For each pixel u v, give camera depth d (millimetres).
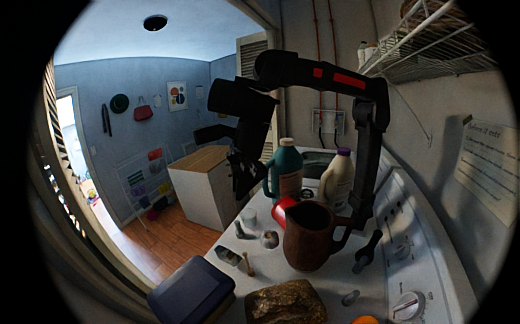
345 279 305
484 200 109
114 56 853
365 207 381
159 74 1728
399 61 292
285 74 217
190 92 2487
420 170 467
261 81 211
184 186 1470
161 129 2072
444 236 170
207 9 833
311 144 1414
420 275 165
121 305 150
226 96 217
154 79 1675
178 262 1172
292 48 1073
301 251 297
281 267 367
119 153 1401
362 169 355
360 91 251
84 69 544
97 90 842
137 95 1485
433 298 98
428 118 388
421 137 459
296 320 178
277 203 491
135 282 248
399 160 701
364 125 321
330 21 827
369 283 274
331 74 228
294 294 230
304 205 357
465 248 134
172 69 1932
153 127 1913
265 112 243
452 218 222
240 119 253
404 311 129
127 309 161
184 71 2192
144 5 408
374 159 329
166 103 2047
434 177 357
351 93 257
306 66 219
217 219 1525
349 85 243
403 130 645
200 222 1681
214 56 2428
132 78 1301
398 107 685
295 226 288
